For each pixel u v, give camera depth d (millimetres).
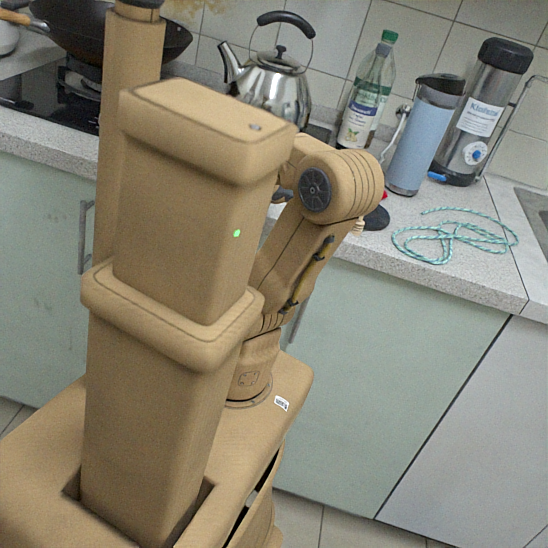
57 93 1103
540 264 1018
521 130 1323
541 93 1269
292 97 1077
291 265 591
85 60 1083
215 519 613
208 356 398
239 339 439
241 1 1292
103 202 543
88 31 1216
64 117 1016
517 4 1182
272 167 361
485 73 1119
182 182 357
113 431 514
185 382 431
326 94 1371
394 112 1361
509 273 957
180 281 400
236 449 688
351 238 920
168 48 1060
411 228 1001
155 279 411
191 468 533
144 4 437
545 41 1209
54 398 694
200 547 585
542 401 1035
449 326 981
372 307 993
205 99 364
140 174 371
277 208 943
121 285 428
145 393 462
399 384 1083
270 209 934
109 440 525
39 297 1156
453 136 1206
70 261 1082
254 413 741
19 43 1320
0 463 605
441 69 1284
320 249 571
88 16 1227
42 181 990
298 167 536
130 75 465
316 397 1151
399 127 1316
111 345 454
